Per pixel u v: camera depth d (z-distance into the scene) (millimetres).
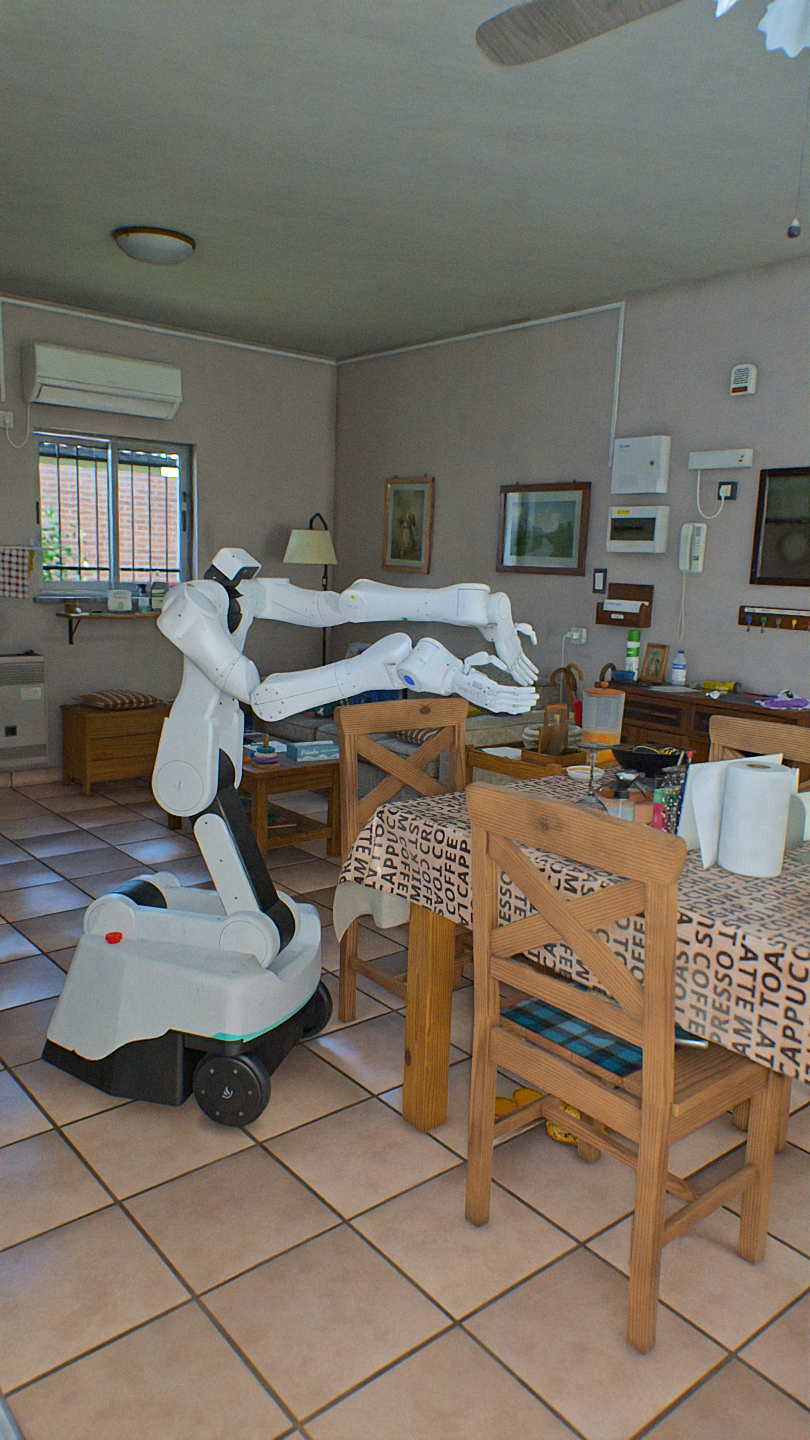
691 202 3493
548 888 1800
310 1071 2631
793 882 1854
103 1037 2405
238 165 3303
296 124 2972
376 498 6262
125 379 5393
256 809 4176
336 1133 2359
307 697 2170
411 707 2924
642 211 3593
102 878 4079
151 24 2456
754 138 2970
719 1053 1876
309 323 5512
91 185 3552
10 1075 2571
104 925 2504
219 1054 2342
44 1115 2402
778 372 4169
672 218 3656
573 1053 1860
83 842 4557
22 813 5005
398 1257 1960
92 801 5280
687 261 4163
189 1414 1604
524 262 4241
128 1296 1841
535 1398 1655
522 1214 2099
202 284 4795
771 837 1863
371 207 3642
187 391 5845
